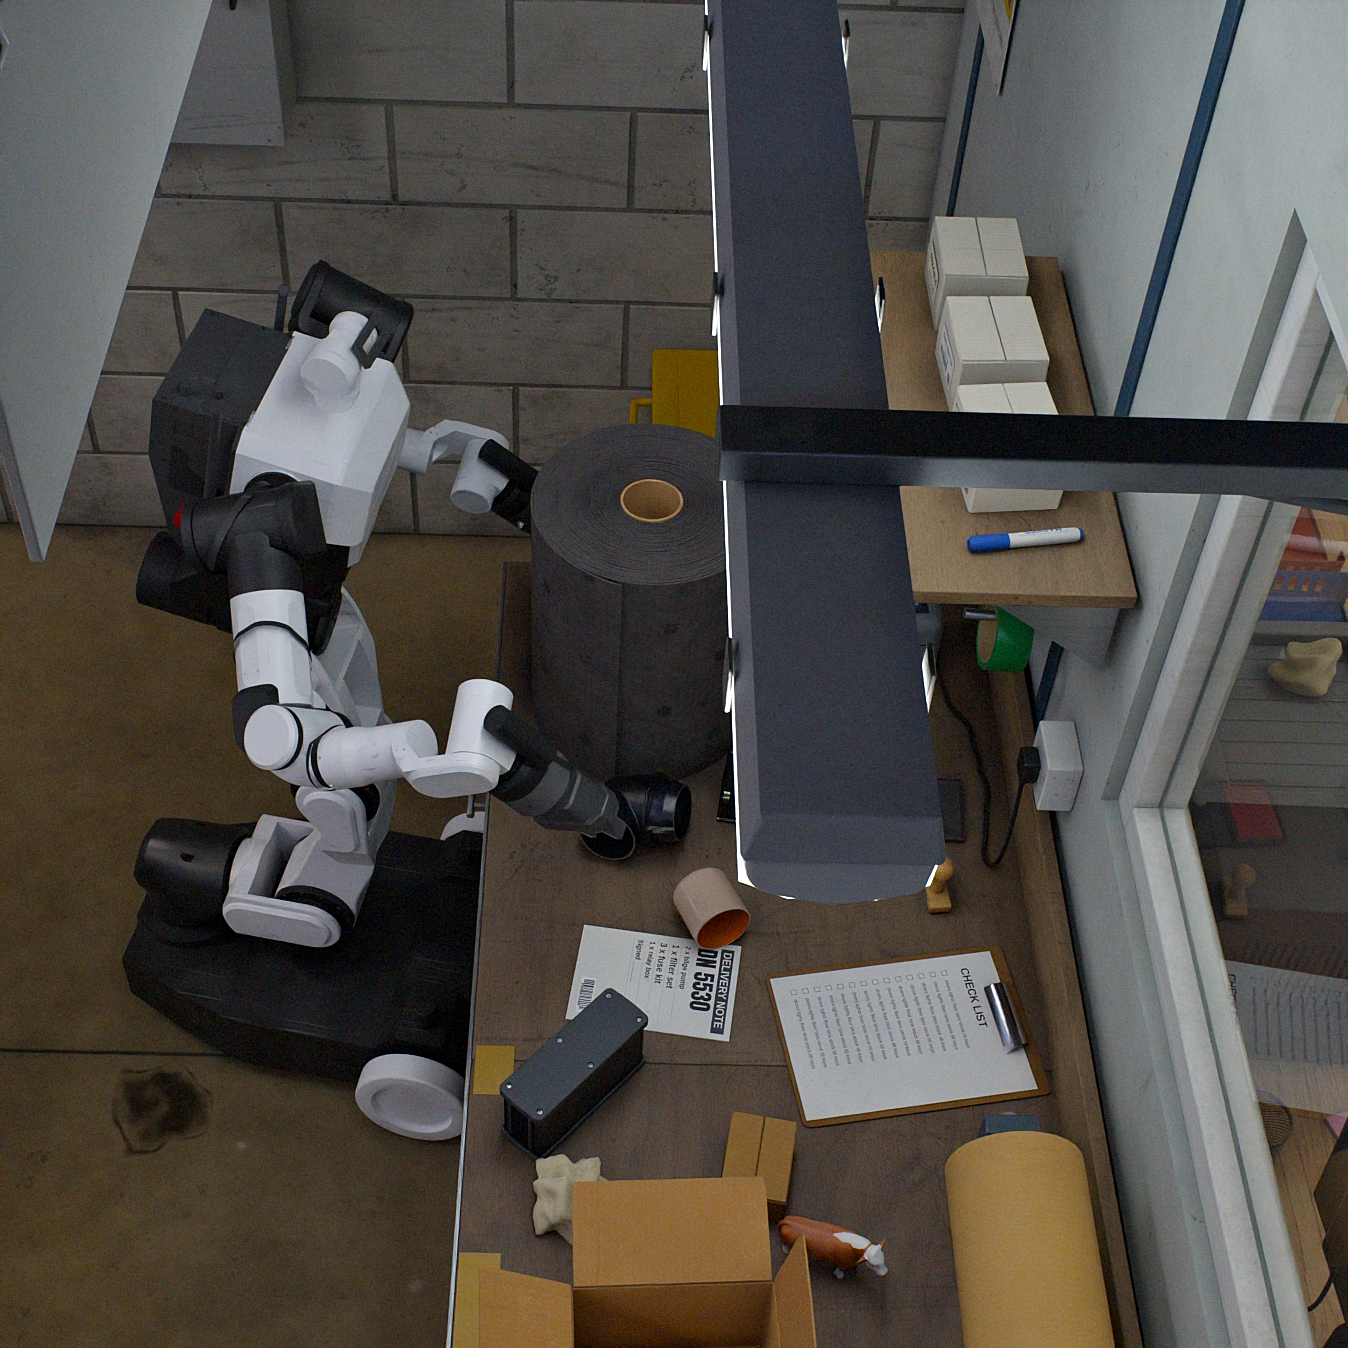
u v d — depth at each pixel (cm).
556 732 278.0
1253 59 190.2
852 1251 223.8
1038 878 258.3
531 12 347.5
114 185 79.1
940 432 106.3
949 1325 225.3
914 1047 249.7
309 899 331.4
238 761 394.7
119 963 361.1
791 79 134.4
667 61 354.6
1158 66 223.1
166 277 389.5
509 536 441.7
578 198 375.9
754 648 97.9
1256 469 105.5
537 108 362.1
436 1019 329.2
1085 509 231.1
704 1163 238.1
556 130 365.0
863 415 107.0
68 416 73.2
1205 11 206.0
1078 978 248.8
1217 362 198.9
